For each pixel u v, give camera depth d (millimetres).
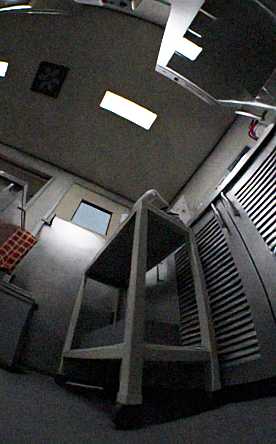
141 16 878
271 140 564
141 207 712
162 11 682
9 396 159
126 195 2374
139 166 2091
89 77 1408
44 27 893
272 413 92
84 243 1525
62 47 1131
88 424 157
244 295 468
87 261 1409
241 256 547
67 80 1413
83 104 1612
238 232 609
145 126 1751
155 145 1907
